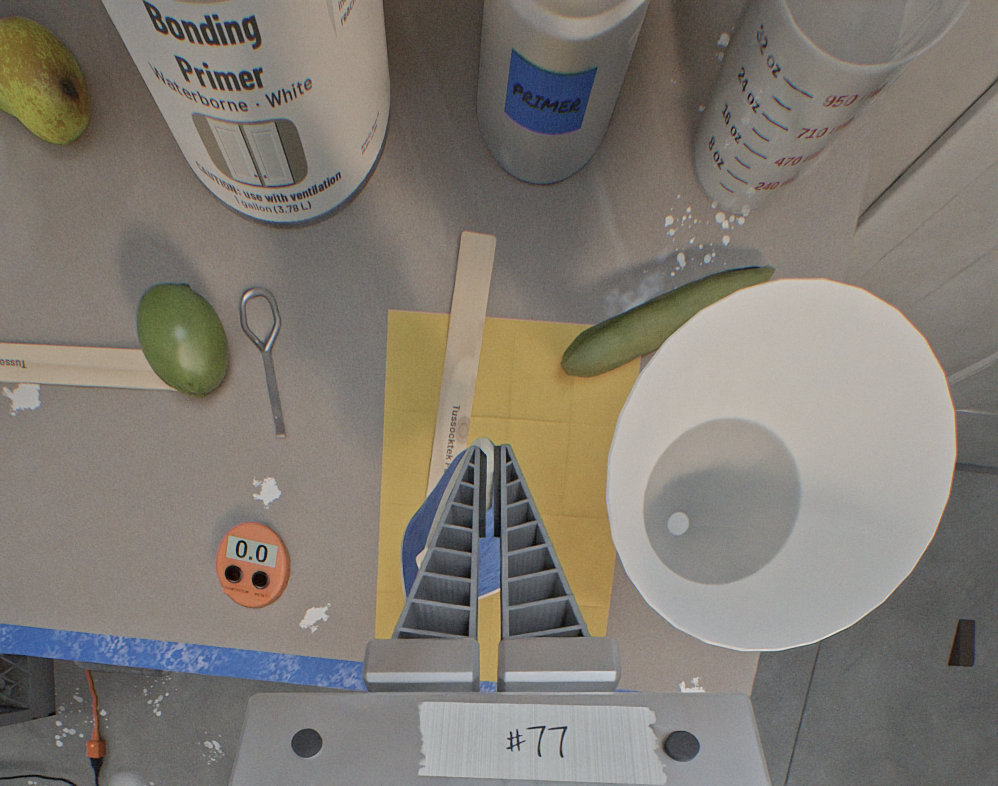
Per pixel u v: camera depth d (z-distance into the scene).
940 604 1.344
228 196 0.393
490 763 0.100
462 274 0.414
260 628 0.473
